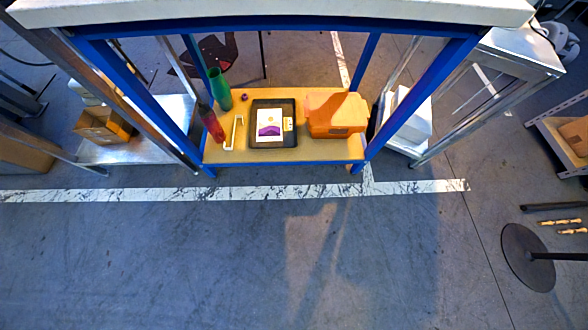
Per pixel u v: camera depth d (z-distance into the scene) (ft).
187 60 4.734
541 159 3.688
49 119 3.901
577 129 3.346
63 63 1.235
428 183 3.399
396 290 2.653
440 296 2.614
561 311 2.508
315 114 2.494
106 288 2.570
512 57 1.523
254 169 3.461
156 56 4.856
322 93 2.659
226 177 3.382
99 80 1.479
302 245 2.918
